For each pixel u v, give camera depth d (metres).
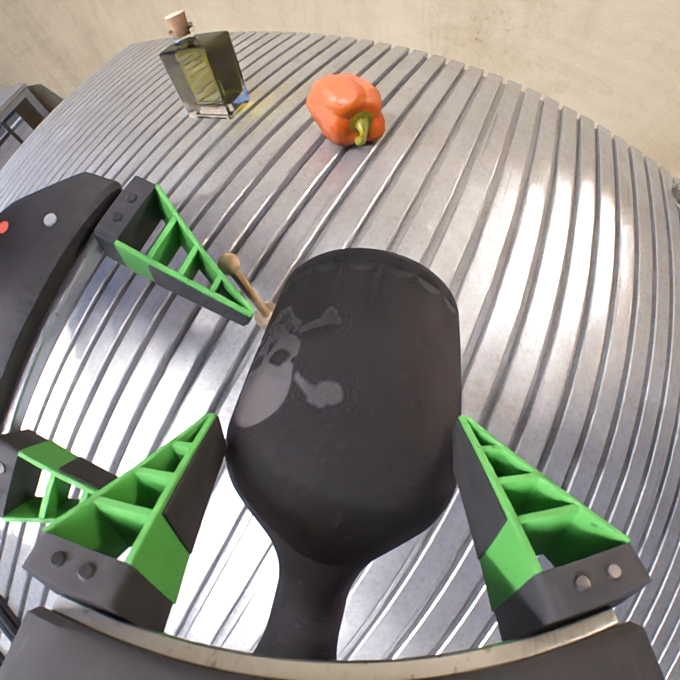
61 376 0.261
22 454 0.075
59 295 0.097
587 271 0.253
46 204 0.087
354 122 0.268
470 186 0.286
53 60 0.764
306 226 0.282
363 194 0.289
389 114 0.323
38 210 0.085
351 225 0.279
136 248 0.124
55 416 0.250
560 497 0.069
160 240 0.110
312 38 0.404
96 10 0.502
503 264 0.273
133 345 0.263
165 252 0.120
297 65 0.373
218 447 0.109
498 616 0.058
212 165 0.318
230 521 0.218
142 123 0.367
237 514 0.219
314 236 0.283
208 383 0.249
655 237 0.261
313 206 0.288
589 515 0.060
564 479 0.217
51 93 1.039
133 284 0.281
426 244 0.269
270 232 0.283
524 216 0.273
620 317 0.238
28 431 0.092
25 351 0.087
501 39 0.353
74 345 0.269
